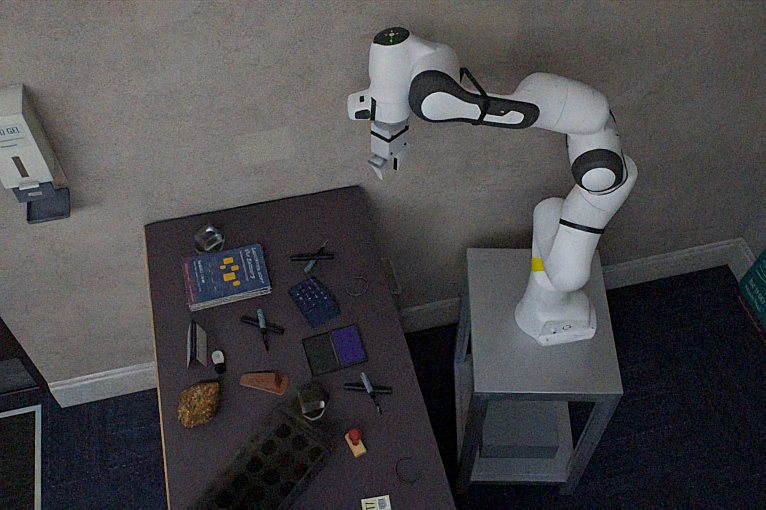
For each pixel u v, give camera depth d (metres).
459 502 2.733
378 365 2.021
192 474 1.850
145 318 2.660
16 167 1.895
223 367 2.013
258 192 2.323
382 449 1.891
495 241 2.818
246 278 2.137
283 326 2.085
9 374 2.848
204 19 1.831
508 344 2.218
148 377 2.908
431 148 2.360
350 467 1.864
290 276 2.178
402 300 2.967
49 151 1.967
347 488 1.835
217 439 1.901
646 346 3.099
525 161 2.515
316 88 2.073
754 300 3.117
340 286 2.160
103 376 2.847
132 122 2.010
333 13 1.906
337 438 1.906
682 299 3.228
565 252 1.908
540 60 2.193
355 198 2.342
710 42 2.304
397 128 1.683
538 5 2.041
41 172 1.926
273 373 1.970
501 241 2.827
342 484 1.840
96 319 2.599
